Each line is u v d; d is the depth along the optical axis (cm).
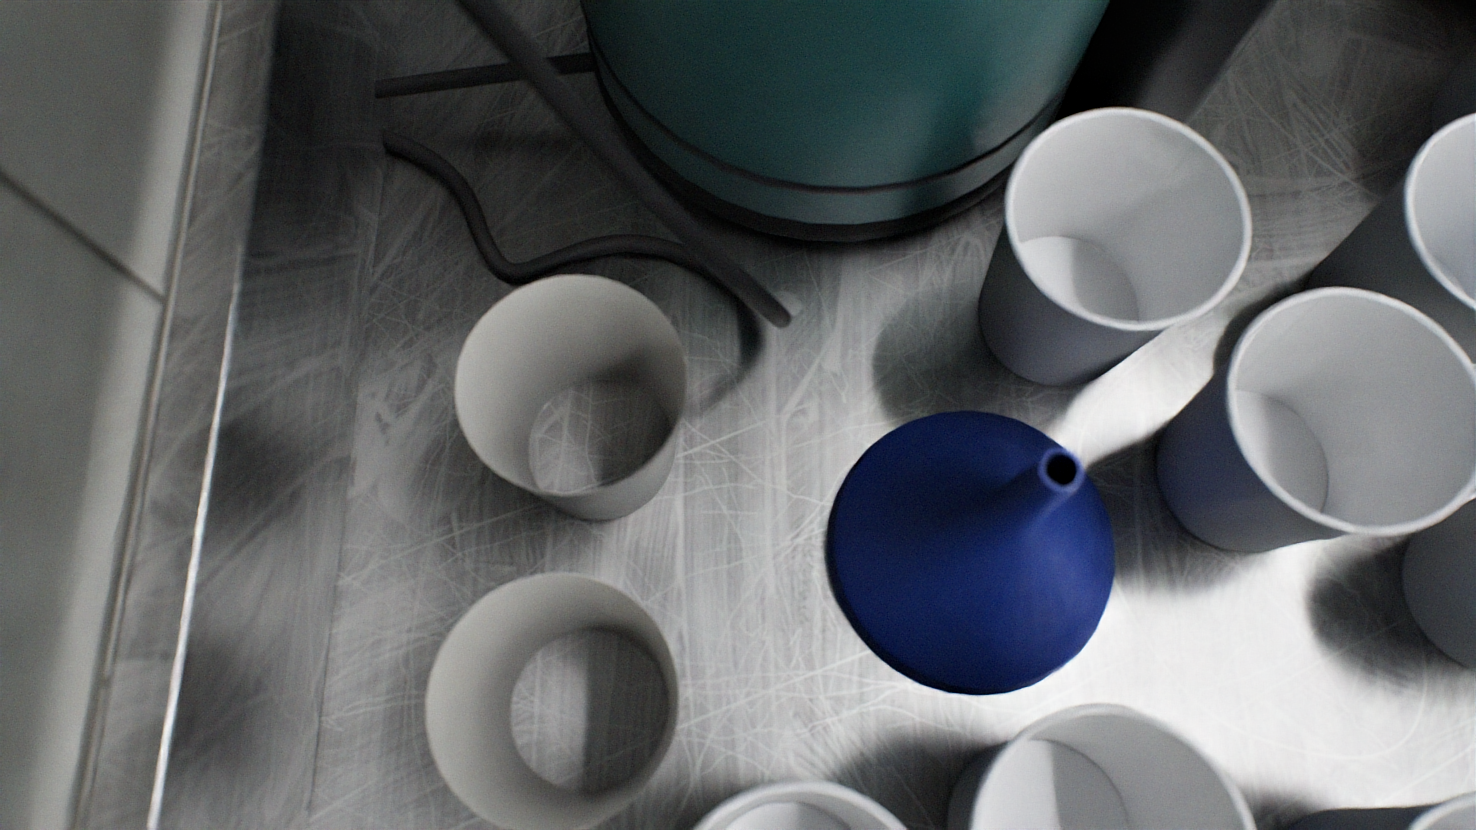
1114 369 40.8
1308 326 34.9
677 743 36.8
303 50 34.9
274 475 33.0
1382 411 36.0
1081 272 41.1
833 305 41.4
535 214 42.4
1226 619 38.2
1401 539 39.0
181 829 27.9
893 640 36.6
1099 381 40.6
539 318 35.3
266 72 32.6
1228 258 34.1
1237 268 33.2
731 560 38.6
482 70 41.0
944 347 41.0
